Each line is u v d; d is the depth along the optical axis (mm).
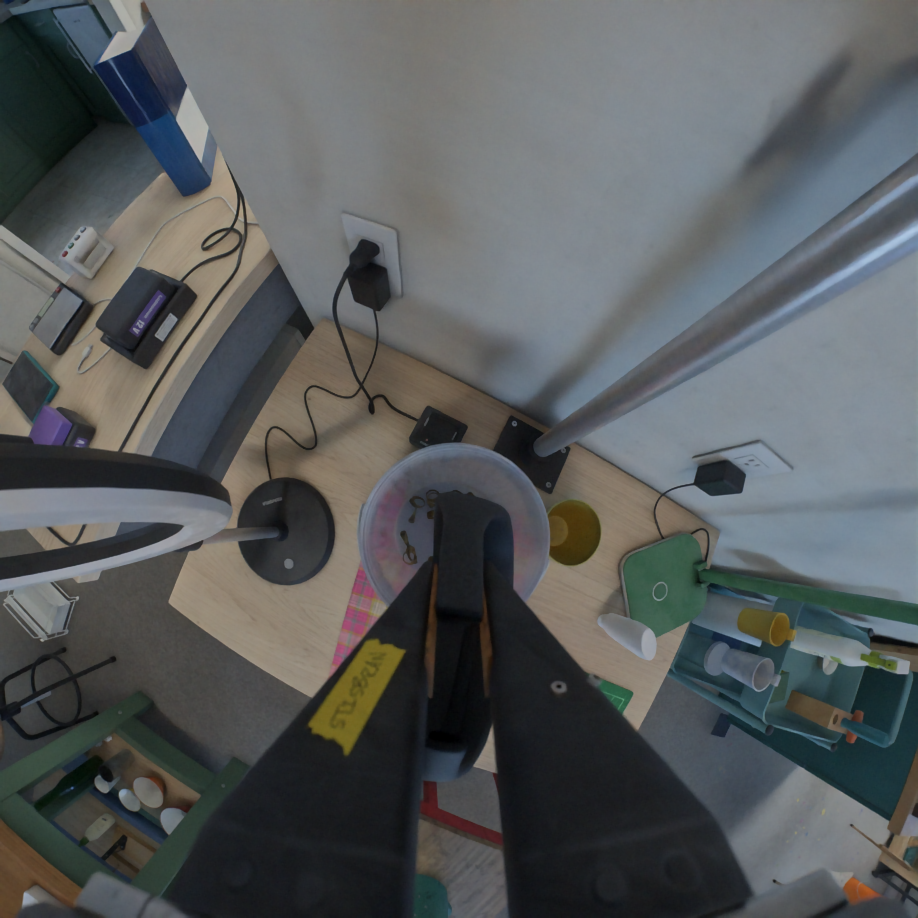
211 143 425
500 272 287
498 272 288
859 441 202
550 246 232
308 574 475
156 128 298
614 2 75
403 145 192
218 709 1041
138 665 1024
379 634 81
